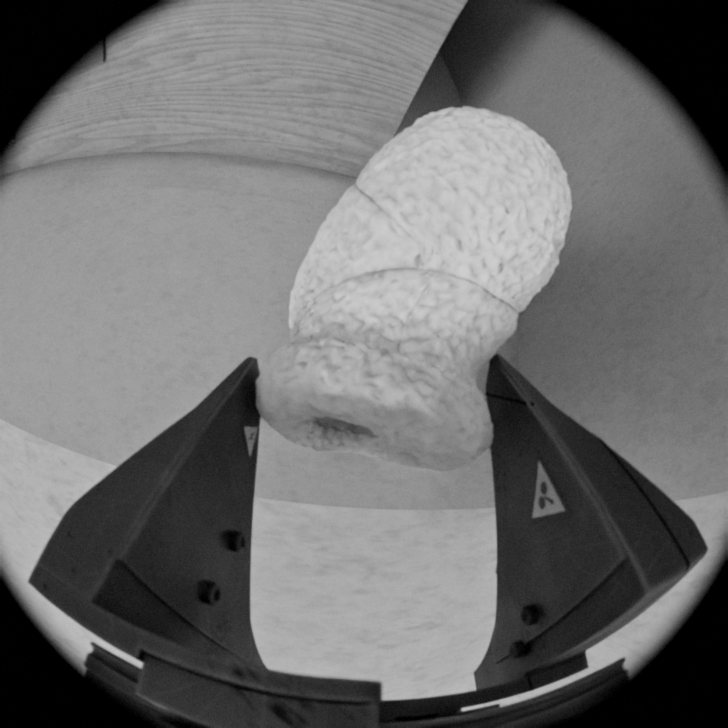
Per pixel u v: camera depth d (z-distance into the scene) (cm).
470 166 6.0
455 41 39.9
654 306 11.8
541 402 6.8
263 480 16.1
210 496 6.4
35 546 10.0
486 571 17.8
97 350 15.2
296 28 10.5
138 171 19.2
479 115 5.8
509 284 7.3
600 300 15.9
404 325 7.0
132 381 15.5
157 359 16.3
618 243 14.3
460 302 7.0
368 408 6.5
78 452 13.2
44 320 14.2
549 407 6.6
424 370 6.6
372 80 14.3
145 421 15.1
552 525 5.3
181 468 5.5
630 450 12.3
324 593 15.0
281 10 9.1
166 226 18.6
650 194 11.2
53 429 12.9
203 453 6.3
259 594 14.1
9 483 10.4
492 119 5.7
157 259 17.8
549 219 6.5
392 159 6.9
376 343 6.9
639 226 12.5
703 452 7.8
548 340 20.3
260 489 16.0
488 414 7.0
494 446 8.8
